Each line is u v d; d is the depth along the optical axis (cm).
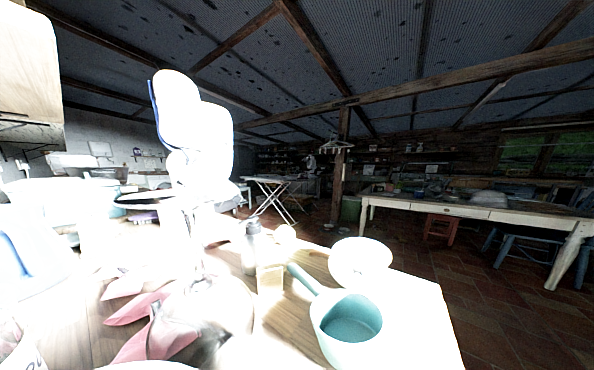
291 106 252.0
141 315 19.4
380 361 13.7
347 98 194.6
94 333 18.0
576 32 111.2
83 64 166.3
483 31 113.0
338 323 19.1
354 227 229.9
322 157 489.3
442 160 334.2
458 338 81.3
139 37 129.2
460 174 322.9
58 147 114.6
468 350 75.9
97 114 317.6
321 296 19.7
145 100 248.4
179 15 109.4
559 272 110.0
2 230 20.5
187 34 124.6
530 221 113.1
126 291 23.0
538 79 163.5
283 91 206.4
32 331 18.2
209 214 50.0
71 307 21.2
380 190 192.5
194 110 31.5
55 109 30.0
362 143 416.4
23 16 12.0
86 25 117.9
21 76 18.8
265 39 126.6
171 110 29.1
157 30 122.0
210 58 145.2
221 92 205.7
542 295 109.3
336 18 107.5
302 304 22.0
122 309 19.8
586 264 111.2
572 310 97.9
